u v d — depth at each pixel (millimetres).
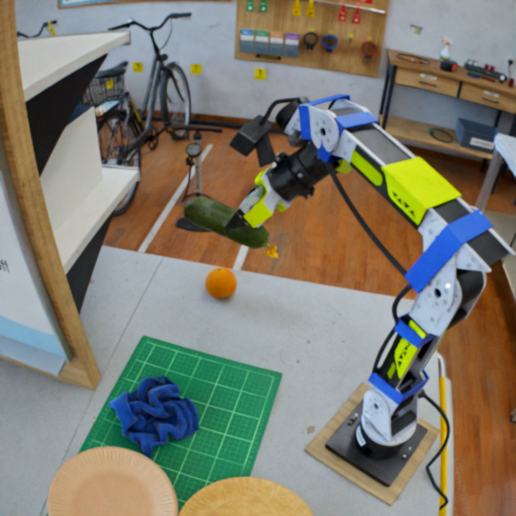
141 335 910
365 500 664
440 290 470
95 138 752
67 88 569
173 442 729
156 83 2898
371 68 3192
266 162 639
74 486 633
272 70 3382
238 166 3203
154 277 1043
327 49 3088
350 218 2800
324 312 994
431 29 2867
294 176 624
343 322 974
